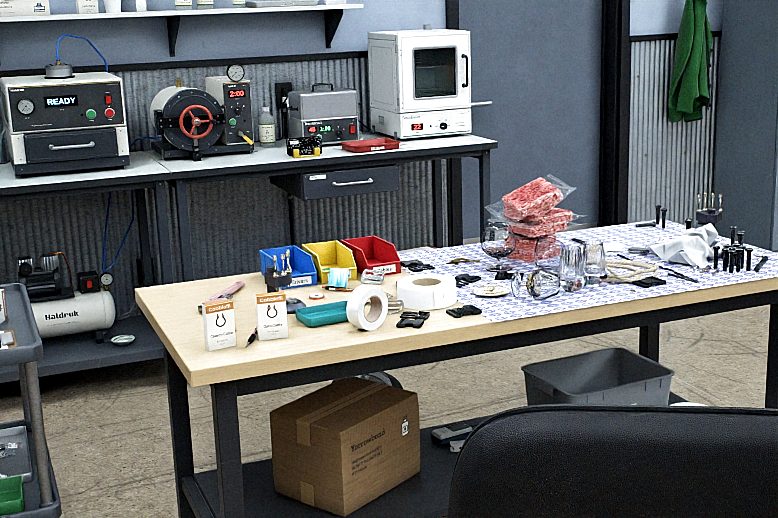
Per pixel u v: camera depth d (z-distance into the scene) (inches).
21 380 106.15
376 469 114.16
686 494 49.89
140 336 178.14
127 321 186.60
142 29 184.20
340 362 100.52
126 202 188.87
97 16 171.51
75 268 187.86
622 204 228.25
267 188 197.92
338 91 183.24
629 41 220.63
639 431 49.63
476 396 165.27
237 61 190.29
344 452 109.48
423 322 104.01
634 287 113.67
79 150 163.03
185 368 94.94
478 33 213.10
